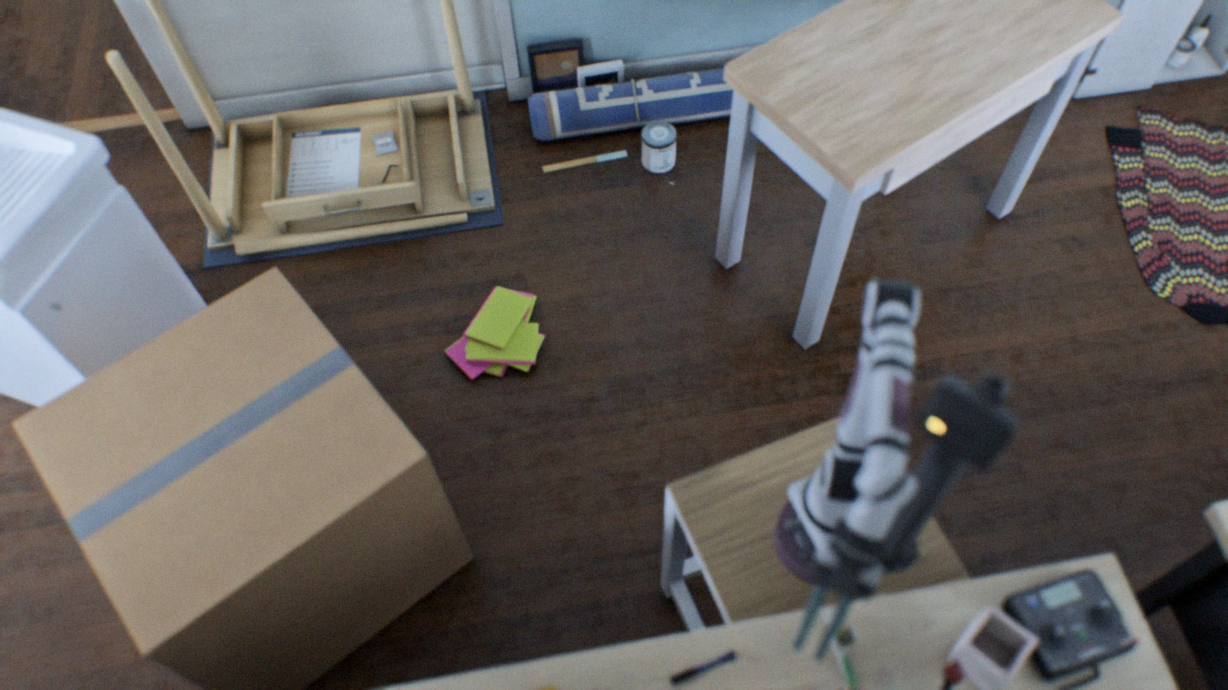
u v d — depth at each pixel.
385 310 2.779
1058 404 2.591
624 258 2.869
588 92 3.053
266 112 3.174
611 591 2.333
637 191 3.008
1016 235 2.899
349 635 2.189
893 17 2.309
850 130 2.113
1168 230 2.894
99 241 2.150
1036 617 1.491
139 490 1.823
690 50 3.193
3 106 3.241
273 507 1.805
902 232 2.910
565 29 3.027
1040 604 1.502
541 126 3.036
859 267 2.842
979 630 1.516
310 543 1.789
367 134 2.990
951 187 3.003
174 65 2.952
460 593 2.335
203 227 2.951
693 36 3.144
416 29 3.021
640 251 2.883
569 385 2.640
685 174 3.044
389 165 2.915
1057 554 2.370
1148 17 2.938
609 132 3.144
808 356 2.680
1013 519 2.419
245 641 1.873
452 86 3.223
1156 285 2.789
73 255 2.090
